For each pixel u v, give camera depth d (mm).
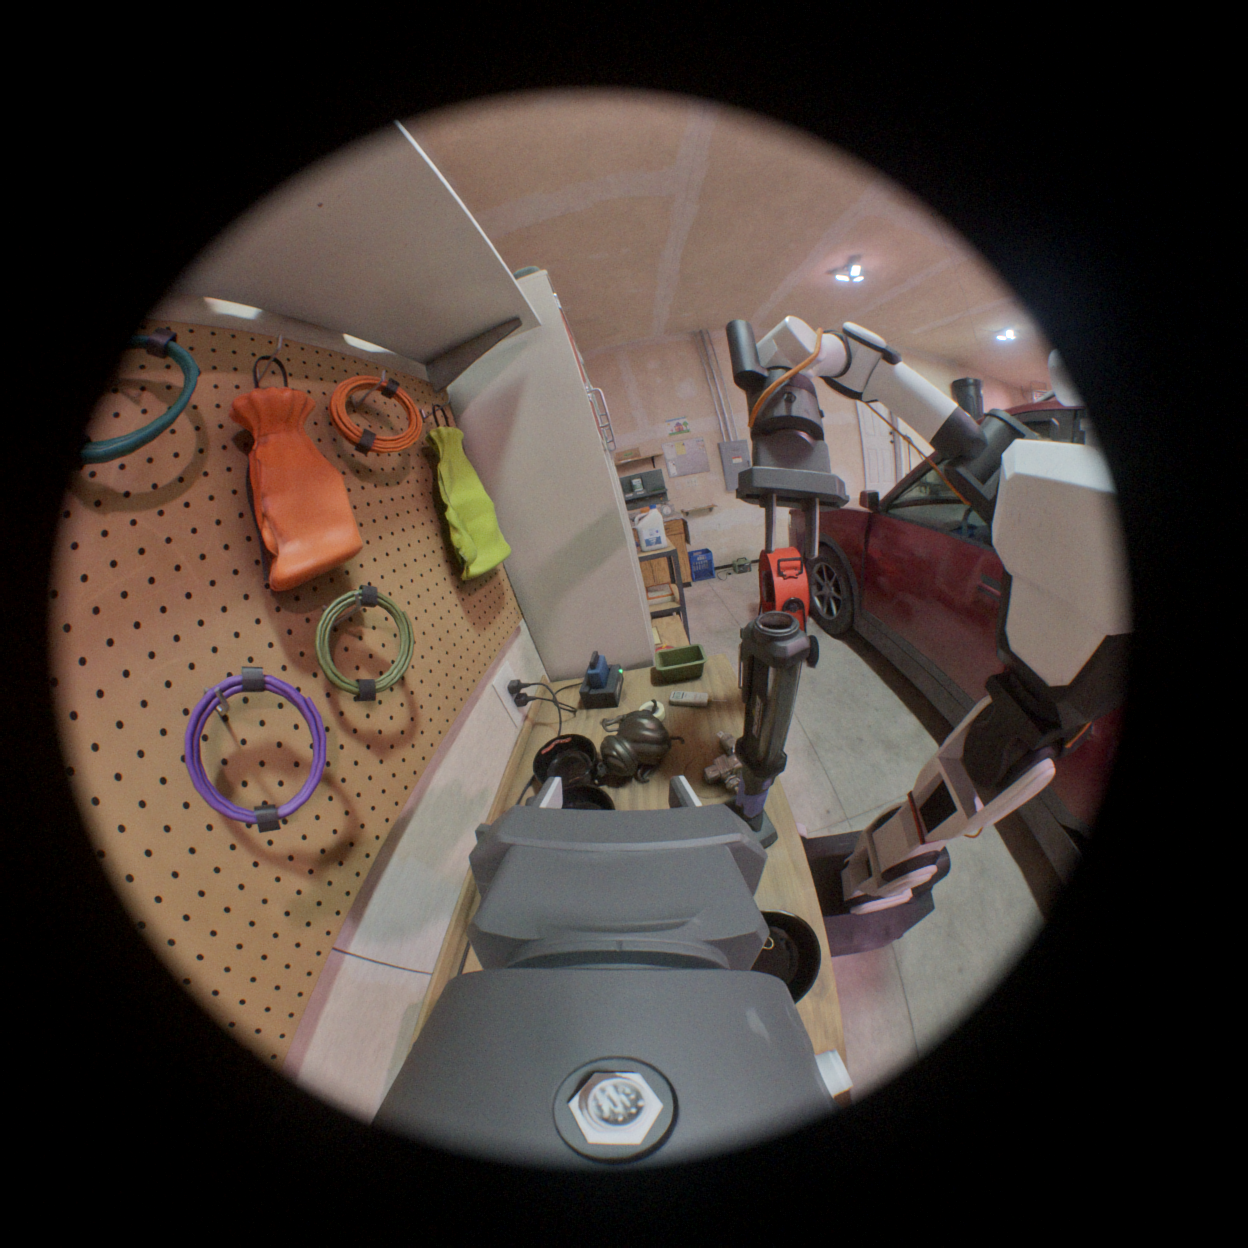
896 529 935
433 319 275
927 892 289
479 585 561
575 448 567
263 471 130
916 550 819
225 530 120
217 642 114
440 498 461
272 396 109
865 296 855
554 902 59
